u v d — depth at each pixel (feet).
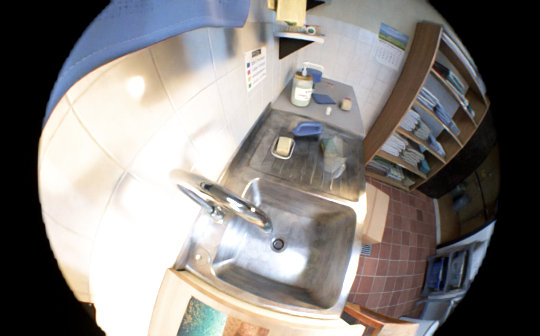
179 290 0.800
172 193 0.932
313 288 1.621
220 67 0.955
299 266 1.963
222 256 1.497
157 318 0.524
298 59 3.657
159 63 0.459
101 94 0.227
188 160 1.031
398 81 2.569
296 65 3.677
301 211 2.291
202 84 0.867
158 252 0.816
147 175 0.665
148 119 0.565
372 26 1.702
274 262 2.010
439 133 2.695
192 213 1.259
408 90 2.131
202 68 0.785
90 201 0.270
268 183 1.883
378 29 1.674
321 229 2.306
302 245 2.163
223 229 1.457
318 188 1.770
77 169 0.187
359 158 2.031
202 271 1.173
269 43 1.530
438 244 2.853
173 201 0.958
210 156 1.328
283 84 3.040
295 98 2.571
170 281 0.833
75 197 0.170
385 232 3.873
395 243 3.560
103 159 0.343
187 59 0.623
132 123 0.471
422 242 3.255
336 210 1.831
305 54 3.425
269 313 0.895
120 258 0.425
